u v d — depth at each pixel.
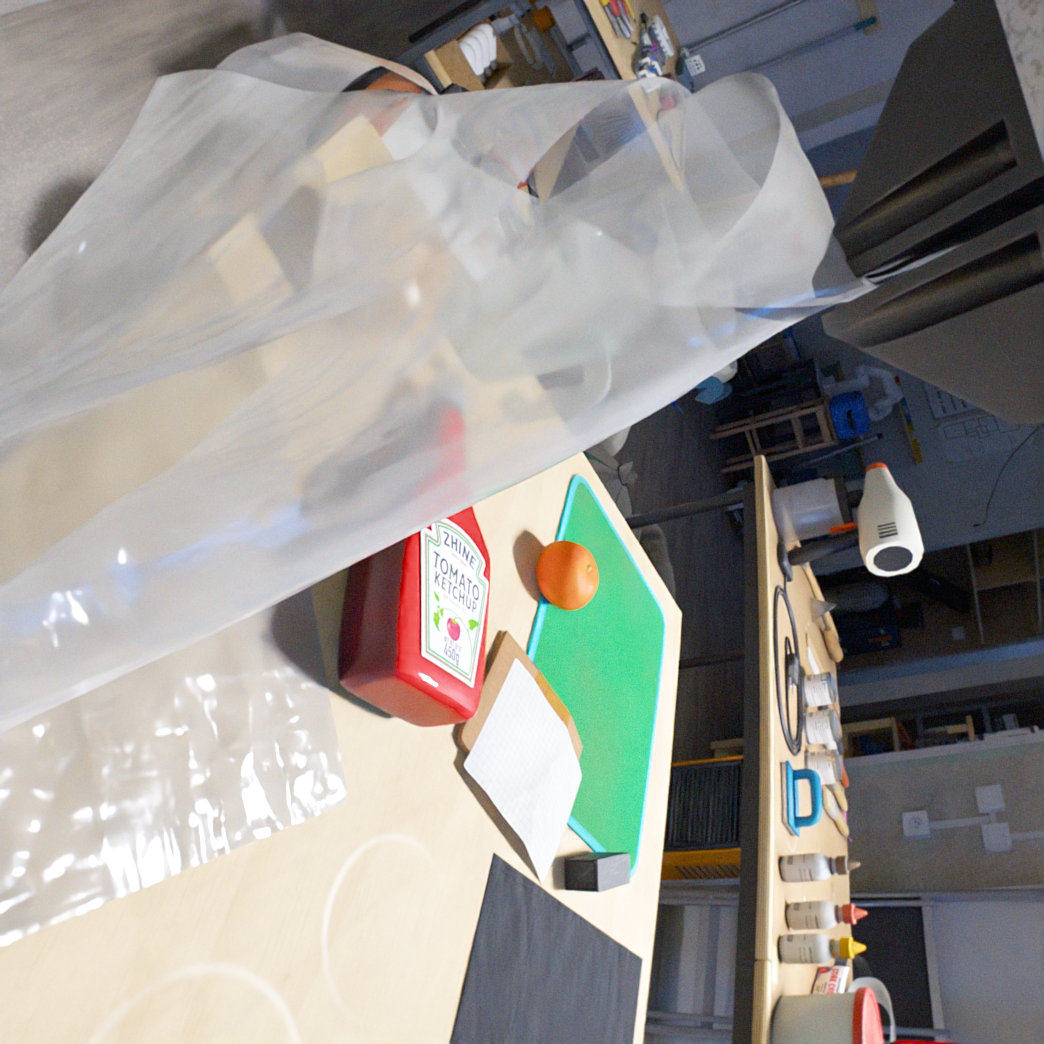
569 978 0.478
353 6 2.049
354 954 0.330
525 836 0.457
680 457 3.841
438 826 0.406
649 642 0.731
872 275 0.144
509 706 0.479
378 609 0.350
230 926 0.280
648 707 0.693
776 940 0.840
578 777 0.544
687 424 4.119
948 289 0.123
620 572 0.706
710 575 3.836
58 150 1.123
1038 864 1.985
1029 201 0.110
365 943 0.338
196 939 0.265
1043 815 2.066
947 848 2.156
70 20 1.184
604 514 0.704
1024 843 2.043
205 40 1.477
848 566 4.494
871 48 2.978
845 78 3.093
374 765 0.375
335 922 0.326
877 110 3.160
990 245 0.107
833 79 3.108
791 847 0.984
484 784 0.438
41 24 1.132
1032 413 0.108
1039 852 2.004
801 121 3.275
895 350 0.135
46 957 0.218
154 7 1.365
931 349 0.126
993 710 3.642
